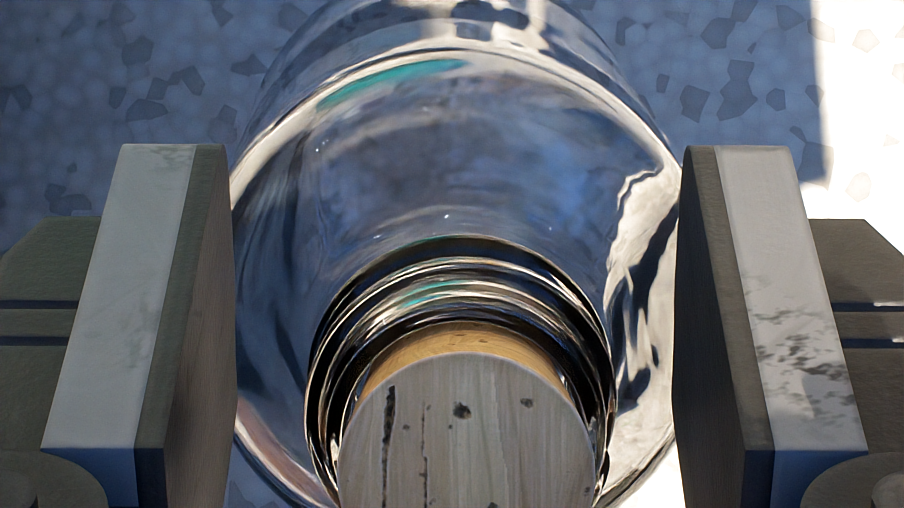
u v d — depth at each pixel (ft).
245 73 0.866
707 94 0.855
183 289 0.433
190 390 0.429
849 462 0.380
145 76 0.869
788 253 0.445
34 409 0.421
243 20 0.868
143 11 0.871
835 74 0.852
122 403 0.400
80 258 0.467
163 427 0.394
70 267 0.464
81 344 0.417
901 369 0.433
